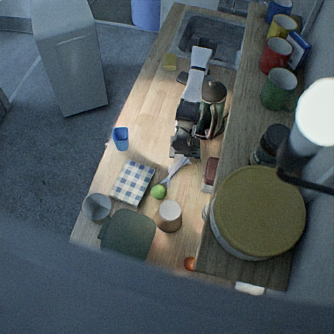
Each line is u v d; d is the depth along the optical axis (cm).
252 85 82.7
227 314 16.8
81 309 16.6
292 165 35.0
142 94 136.2
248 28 94.6
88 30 170.9
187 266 100.0
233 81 142.3
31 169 216.0
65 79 198.3
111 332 16.1
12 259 17.6
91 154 223.7
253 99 80.4
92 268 17.8
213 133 113.4
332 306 17.0
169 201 102.3
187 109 97.0
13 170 214.9
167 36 155.2
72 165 219.0
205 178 105.3
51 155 222.0
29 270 17.4
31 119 236.1
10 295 16.6
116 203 112.6
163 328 16.3
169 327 16.4
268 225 57.0
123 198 111.6
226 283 100.8
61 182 212.6
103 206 111.2
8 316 15.9
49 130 231.9
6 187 208.5
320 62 73.7
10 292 16.7
